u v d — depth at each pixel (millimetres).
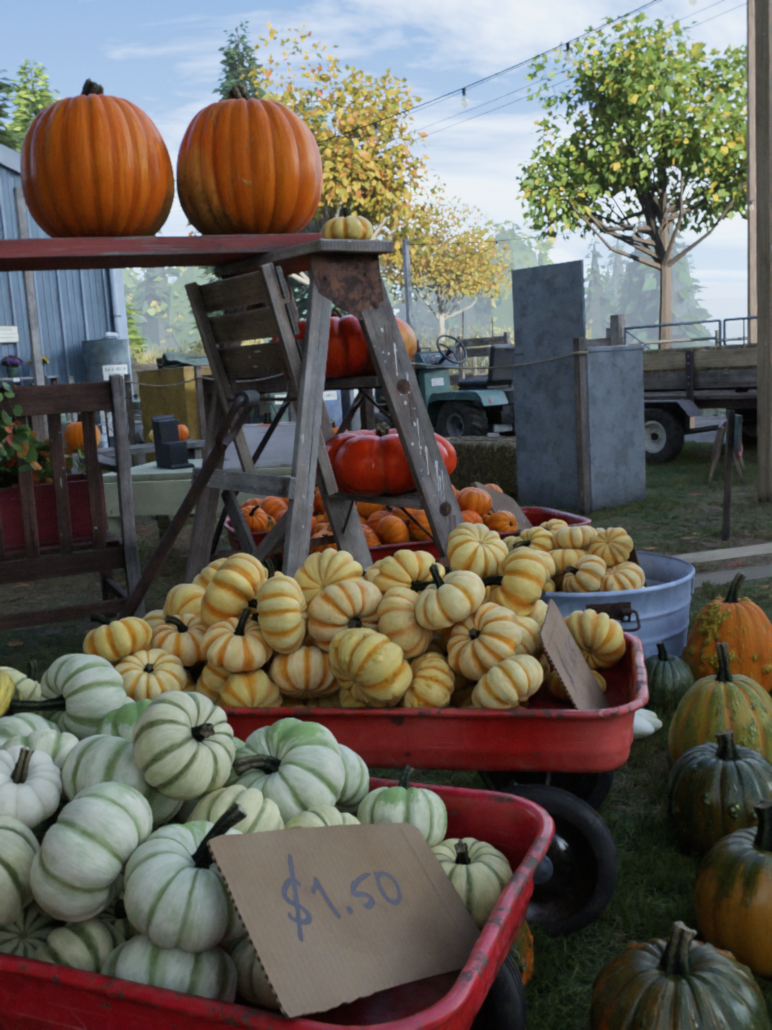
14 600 3960
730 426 4296
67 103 1985
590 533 2474
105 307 13226
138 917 814
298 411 1983
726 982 1071
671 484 6224
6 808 935
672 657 2300
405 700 1427
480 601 1443
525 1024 1119
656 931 1428
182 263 2215
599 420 5362
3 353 12451
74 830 838
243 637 1484
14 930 931
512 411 9420
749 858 1302
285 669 1504
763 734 1807
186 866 833
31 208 2047
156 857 832
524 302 5546
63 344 12917
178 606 1668
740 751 1651
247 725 1473
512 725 1391
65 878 827
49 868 831
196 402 8748
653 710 2257
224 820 839
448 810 1128
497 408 9496
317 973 786
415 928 913
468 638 1447
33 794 950
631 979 1085
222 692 1484
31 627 3505
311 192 2123
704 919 1320
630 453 5551
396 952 870
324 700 1597
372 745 1444
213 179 2075
